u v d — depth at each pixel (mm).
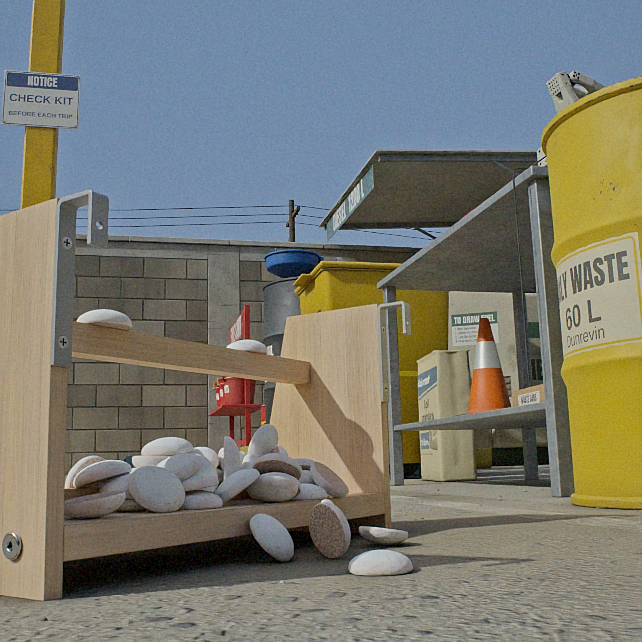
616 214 1066
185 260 7221
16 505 460
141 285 7082
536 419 1806
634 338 1032
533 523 857
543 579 469
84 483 568
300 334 883
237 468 659
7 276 496
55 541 448
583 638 314
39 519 447
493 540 698
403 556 521
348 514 732
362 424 823
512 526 830
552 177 1219
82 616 389
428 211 7334
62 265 473
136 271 7094
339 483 729
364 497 762
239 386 5927
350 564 521
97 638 338
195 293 7187
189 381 7024
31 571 444
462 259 2044
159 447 654
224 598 435
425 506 1225
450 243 1889
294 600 424
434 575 500
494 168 6303
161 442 660
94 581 508
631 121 1069
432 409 2512
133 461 648
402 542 705
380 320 830
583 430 1110
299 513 663
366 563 509
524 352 2404
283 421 880
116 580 511
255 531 582
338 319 858
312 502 682
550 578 471
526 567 522
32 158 3017
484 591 434
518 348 2417
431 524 888
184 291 7166
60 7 3158
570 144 1155
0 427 478
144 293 7075
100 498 496
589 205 1111
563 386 1389
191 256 7241
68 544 455
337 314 860
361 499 756
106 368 6874
